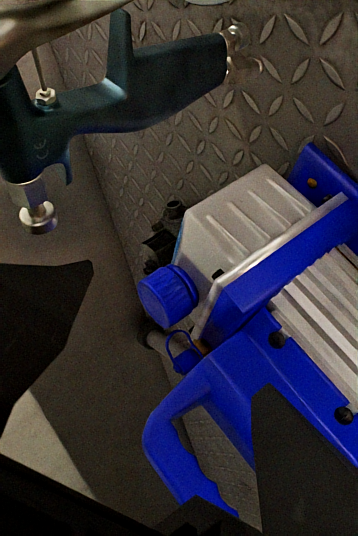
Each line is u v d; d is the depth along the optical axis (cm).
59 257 77.6
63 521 8.9
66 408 89.5
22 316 8.2
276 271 31.3
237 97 41.4
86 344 87.1
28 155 17.2
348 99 32.8
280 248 32.2
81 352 87.0
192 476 28.8
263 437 17.3
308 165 36.9
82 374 89.0
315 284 32.0
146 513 116.2
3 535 8.5
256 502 98.9
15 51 14.6
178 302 33.8
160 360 100.3
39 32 14.7
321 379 29.7
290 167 40.7
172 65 19.4
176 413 30.4
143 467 109.3
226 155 46.9
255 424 17.9
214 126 46.1
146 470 110.4
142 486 111.5
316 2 31.0
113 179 72.1
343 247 35.0
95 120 18.2
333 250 33.1
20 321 8.1
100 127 18.6
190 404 30.6
